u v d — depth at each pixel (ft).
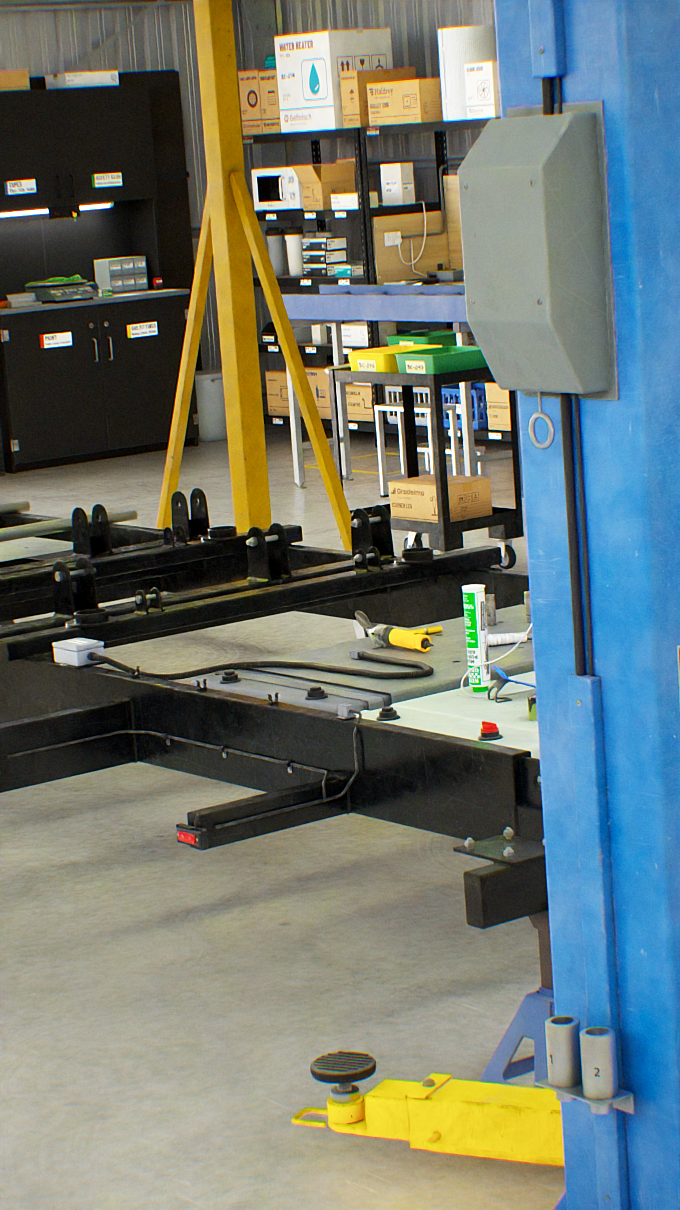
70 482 50.218
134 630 23.090
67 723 20.922
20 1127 17.166
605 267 13.180
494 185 13.159
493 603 22.637
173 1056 18.290
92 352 52.918
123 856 23.529
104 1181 16.169
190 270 56.484
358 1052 16.379
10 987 20.063
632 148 12.974
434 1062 17.805
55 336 52.383
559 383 13.251
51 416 52.497
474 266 13.372
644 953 13.773
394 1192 15.683
